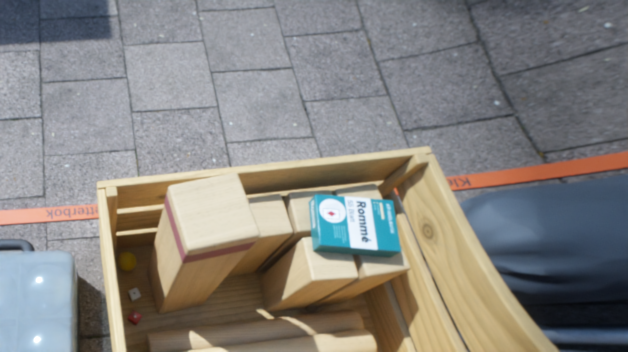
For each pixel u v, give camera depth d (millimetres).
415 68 777
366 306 601
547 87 750
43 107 739
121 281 610
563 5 802
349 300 604
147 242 618
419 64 780
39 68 770
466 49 786
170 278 456
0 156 701
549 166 696
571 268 518
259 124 731
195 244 360
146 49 790
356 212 465
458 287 451
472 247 434
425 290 493
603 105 732
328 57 788
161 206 523
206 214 371
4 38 795
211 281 478
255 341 543
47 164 696
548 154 706
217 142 716
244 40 800
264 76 770
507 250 531
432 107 746
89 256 638
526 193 551
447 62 779
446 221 456
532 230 525
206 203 375
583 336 578
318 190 497
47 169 693
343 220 461
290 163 468
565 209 528
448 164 704
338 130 728
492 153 711
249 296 605
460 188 685
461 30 802
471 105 745
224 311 596
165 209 411
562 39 780
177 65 777
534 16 800
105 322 602
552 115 731
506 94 750
